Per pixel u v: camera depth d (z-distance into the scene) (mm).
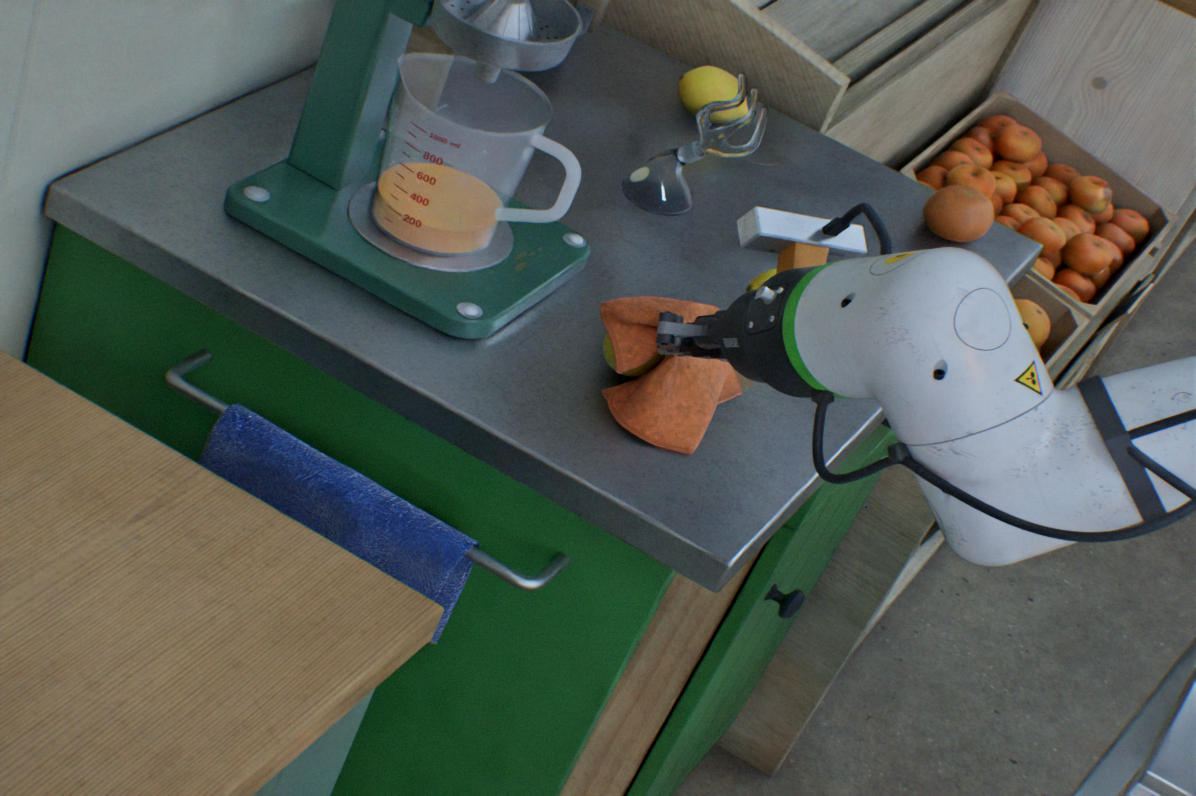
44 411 1445
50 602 1306
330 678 1322
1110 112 2862
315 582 1386
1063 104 2888
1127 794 1598
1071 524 1328
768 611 2119
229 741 1258
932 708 2788
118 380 1763
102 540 1362
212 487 1432
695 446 1620
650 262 1824
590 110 2011
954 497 1315
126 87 1683
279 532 1415
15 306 1743
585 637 1656
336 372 1616
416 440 1639
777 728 2554
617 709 2111
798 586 2224
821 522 2045
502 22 1583
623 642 1640
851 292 1340
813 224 1481
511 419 1588
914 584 2989
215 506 1417
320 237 1670
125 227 1646
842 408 1729
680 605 2006
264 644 1329
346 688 1319
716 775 2574
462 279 1681
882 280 1318
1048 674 2915
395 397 1600
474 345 1650
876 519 2337
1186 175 2856
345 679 1325
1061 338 2544
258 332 1634
